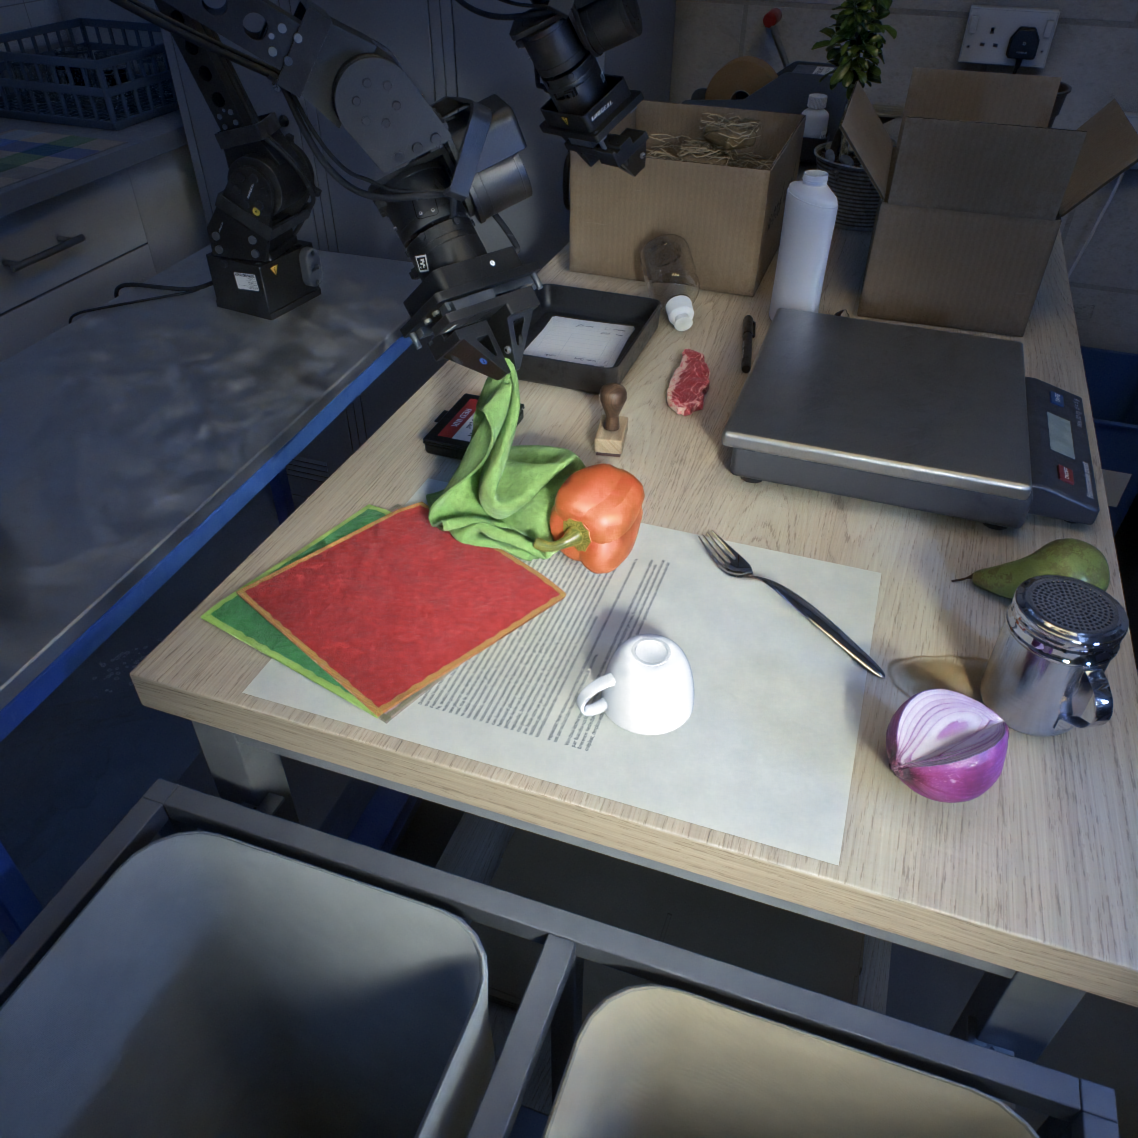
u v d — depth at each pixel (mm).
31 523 803
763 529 819
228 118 1028
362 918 664
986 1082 559
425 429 949
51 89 1838
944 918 533
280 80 636
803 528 821
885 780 605
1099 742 631
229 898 716
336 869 676
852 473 826
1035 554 726
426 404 990
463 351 734
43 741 1783
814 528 821
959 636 713
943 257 1104
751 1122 647
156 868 675
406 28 1550
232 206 1064
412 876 659
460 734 631
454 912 655
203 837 675
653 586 756
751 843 566
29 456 887
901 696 663
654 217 1201
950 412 864
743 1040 588
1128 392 1908
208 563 2215
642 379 1039
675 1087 655
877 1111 582
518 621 715
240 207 1064
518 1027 577
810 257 1066
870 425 844
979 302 1122
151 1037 721
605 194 1205
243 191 1051
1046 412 912
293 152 1073
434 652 684
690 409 972
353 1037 798
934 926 541
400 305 1173
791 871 554
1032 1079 556
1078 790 600
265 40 621
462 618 713
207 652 692
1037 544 806
